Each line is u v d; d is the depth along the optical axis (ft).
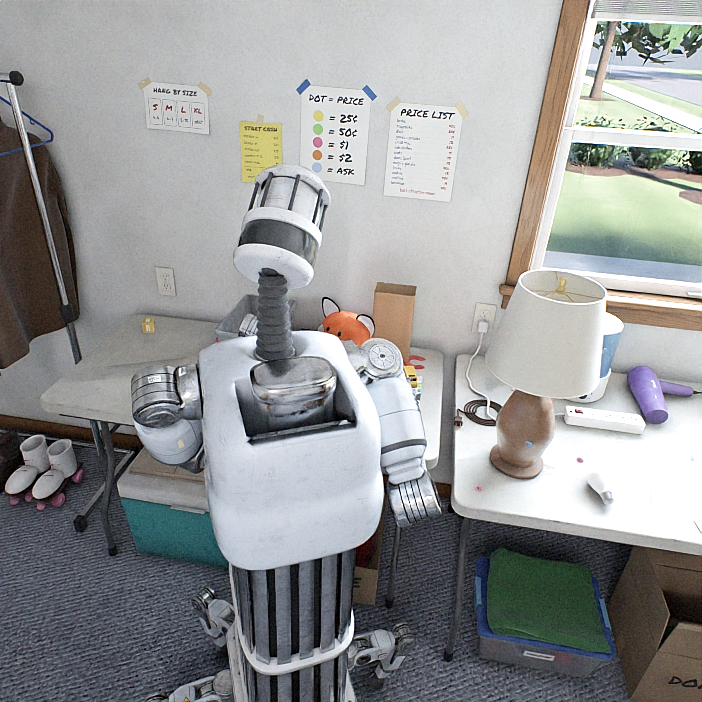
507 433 4.609
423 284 6.307
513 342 4.113
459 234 5.944
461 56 5.107
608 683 5.688
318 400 2.859
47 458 7.629
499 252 5.966
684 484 4.798
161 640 5.876
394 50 5.178
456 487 4.648
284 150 5.823
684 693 5.361
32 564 6.611
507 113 5.277
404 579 6.653
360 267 6.338
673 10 4.570
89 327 7.470
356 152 5.699
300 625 3.498
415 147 5.574
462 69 5.159
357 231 6.128
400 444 3.390
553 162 5.422
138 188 6.330
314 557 3.101
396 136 5.553
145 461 6.368
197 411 3.311
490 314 6.330
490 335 6.480
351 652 4.981
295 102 5.564
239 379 3.042
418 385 5.937
